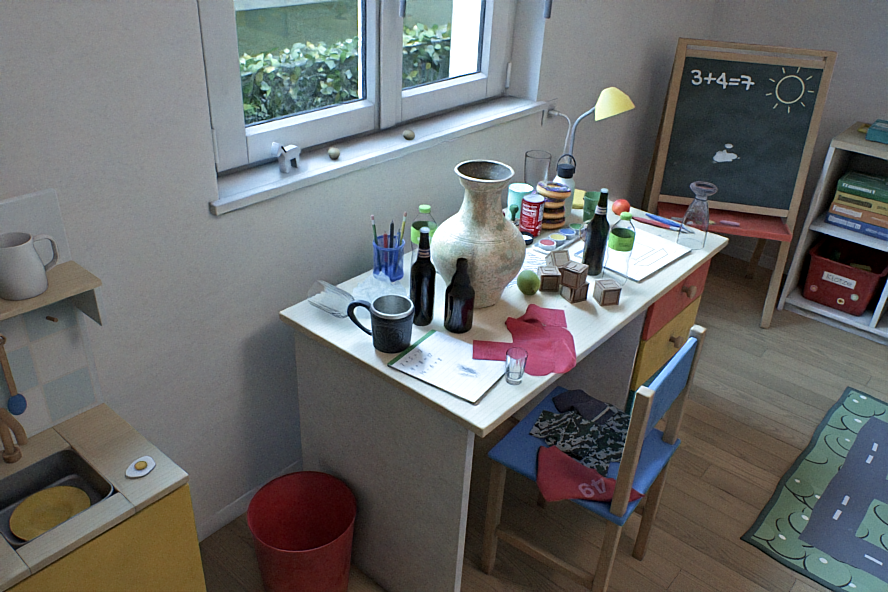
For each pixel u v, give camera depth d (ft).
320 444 6.182
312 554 5.505
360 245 6.958
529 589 6.431
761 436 8.402
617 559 6.768
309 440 6.281
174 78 4.898
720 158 9.927
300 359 5.904
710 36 11.484
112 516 4.381
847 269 10.243
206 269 5.671
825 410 8.889
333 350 5.428
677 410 5.887
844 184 9.964
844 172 10.820
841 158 10.271
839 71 10.503
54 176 4.524
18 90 4.192
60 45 4.278
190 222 5.404
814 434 8.443
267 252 6.089
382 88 6.839
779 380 9.389
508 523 7.078
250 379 6.474
